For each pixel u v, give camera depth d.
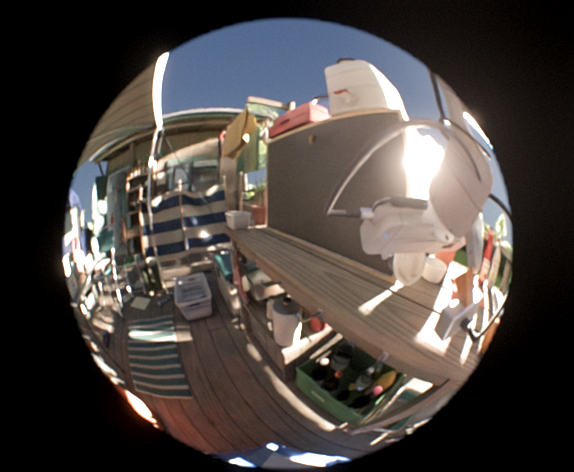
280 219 0.649
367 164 0.312
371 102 0.224
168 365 0.620
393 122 0.216
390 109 0.203
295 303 0.535
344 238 0.412
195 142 2.751
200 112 1.677
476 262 0.059
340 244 0.427
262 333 0.775
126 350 0.456
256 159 1.359
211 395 0.527
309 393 0.485
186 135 2.547
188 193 1.643
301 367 0.535
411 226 0.125
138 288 1.360
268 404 0.548
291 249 0.515
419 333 0.160
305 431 0.328
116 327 0.596
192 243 1.896
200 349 0.880
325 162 0.412
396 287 0.295
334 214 0.148
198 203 1.772
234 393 0.593
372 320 0.216
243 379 0.715
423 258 0.207
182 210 1.689
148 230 1.484
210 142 2.960
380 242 0.158
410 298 0.250
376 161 0.291
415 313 0.206
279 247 0.530
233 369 0.779
